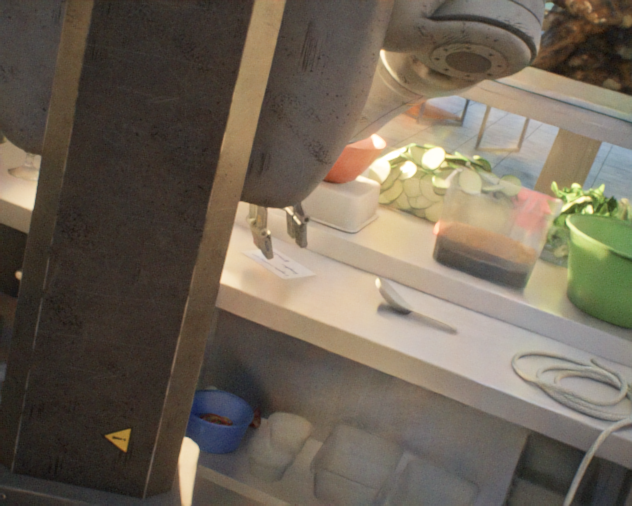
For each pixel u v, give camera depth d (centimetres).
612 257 156.9
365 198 175.3
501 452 168.0
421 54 83.9
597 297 161.0
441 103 835.8
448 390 140.7
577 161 384.2
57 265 67.1
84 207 65.9
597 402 140.3
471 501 171.8
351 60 73.7
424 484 174.1
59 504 71.1
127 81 63.3
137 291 67.9
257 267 158.4
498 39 79.4
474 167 198.1
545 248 191.0
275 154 75.8
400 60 88.0
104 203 65.8
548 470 166.0
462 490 171.9
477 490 171.0
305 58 73.6
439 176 190.2
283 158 76.0
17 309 69.9
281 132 75.3
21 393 70.4
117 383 70.0
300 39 73.1
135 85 63.4
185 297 68.1
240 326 179.4
